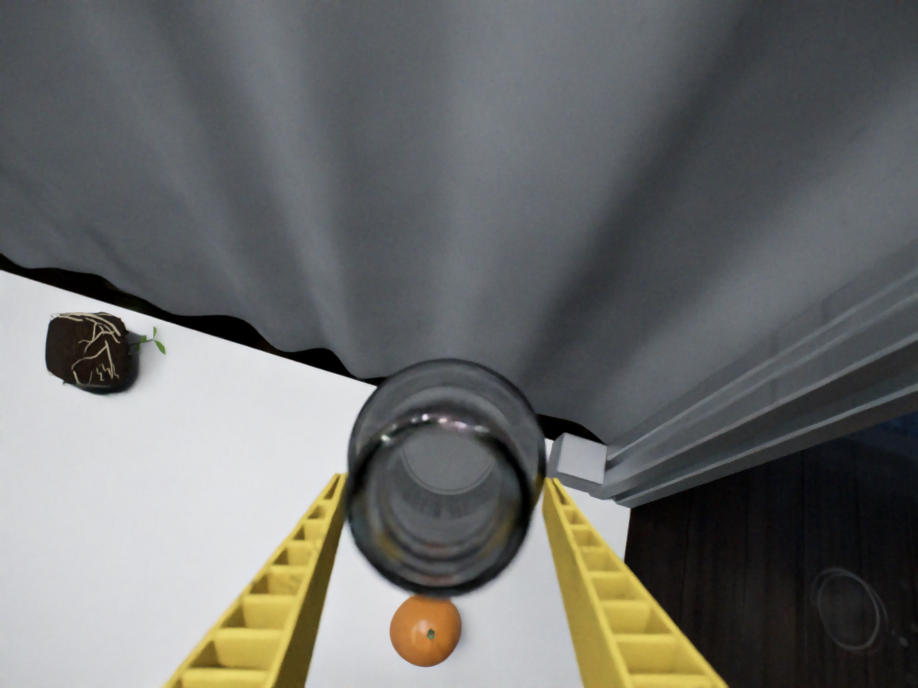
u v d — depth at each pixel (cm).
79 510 40.2
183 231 36.9
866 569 127.4
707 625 118.1
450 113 21.2
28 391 43.6
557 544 15.4
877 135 17.7
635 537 124.6
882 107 16.9
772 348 24.4
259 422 44.6
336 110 21.3
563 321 30.7
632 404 39.8
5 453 41.3
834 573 126.2
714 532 127.2
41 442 42.0
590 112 17.9
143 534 40.0
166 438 43.2
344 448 44.5
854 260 21.2
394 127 22.2
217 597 38.8
